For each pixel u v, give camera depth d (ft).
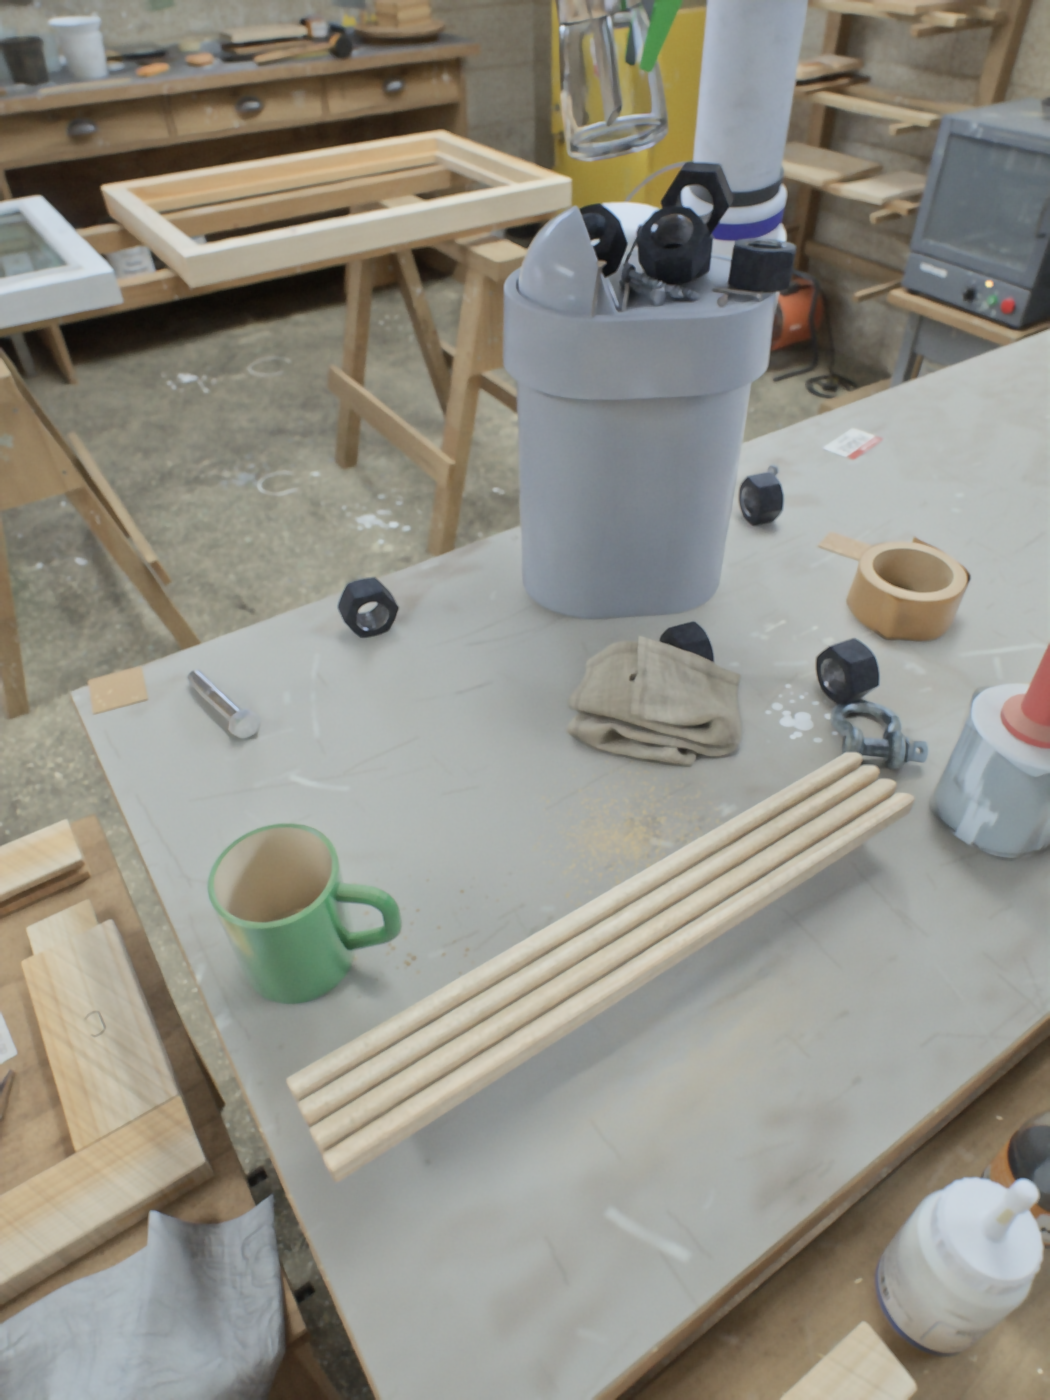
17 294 5.395
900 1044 1.958
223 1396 2.143
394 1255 1.680
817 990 2.053
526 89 14.173
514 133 14.459
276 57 10.231
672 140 10.816
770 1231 1.700
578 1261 1.668
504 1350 1.572
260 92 10.388
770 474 3.392
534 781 2.520
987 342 8.355
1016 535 3.365
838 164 9.578
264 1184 4.401
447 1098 1.687
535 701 2.754
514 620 3.041
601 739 2.582
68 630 7.542
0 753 6.526
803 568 3.233
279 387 10.860
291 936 1.868
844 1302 1.813
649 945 1.941
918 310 8.595
